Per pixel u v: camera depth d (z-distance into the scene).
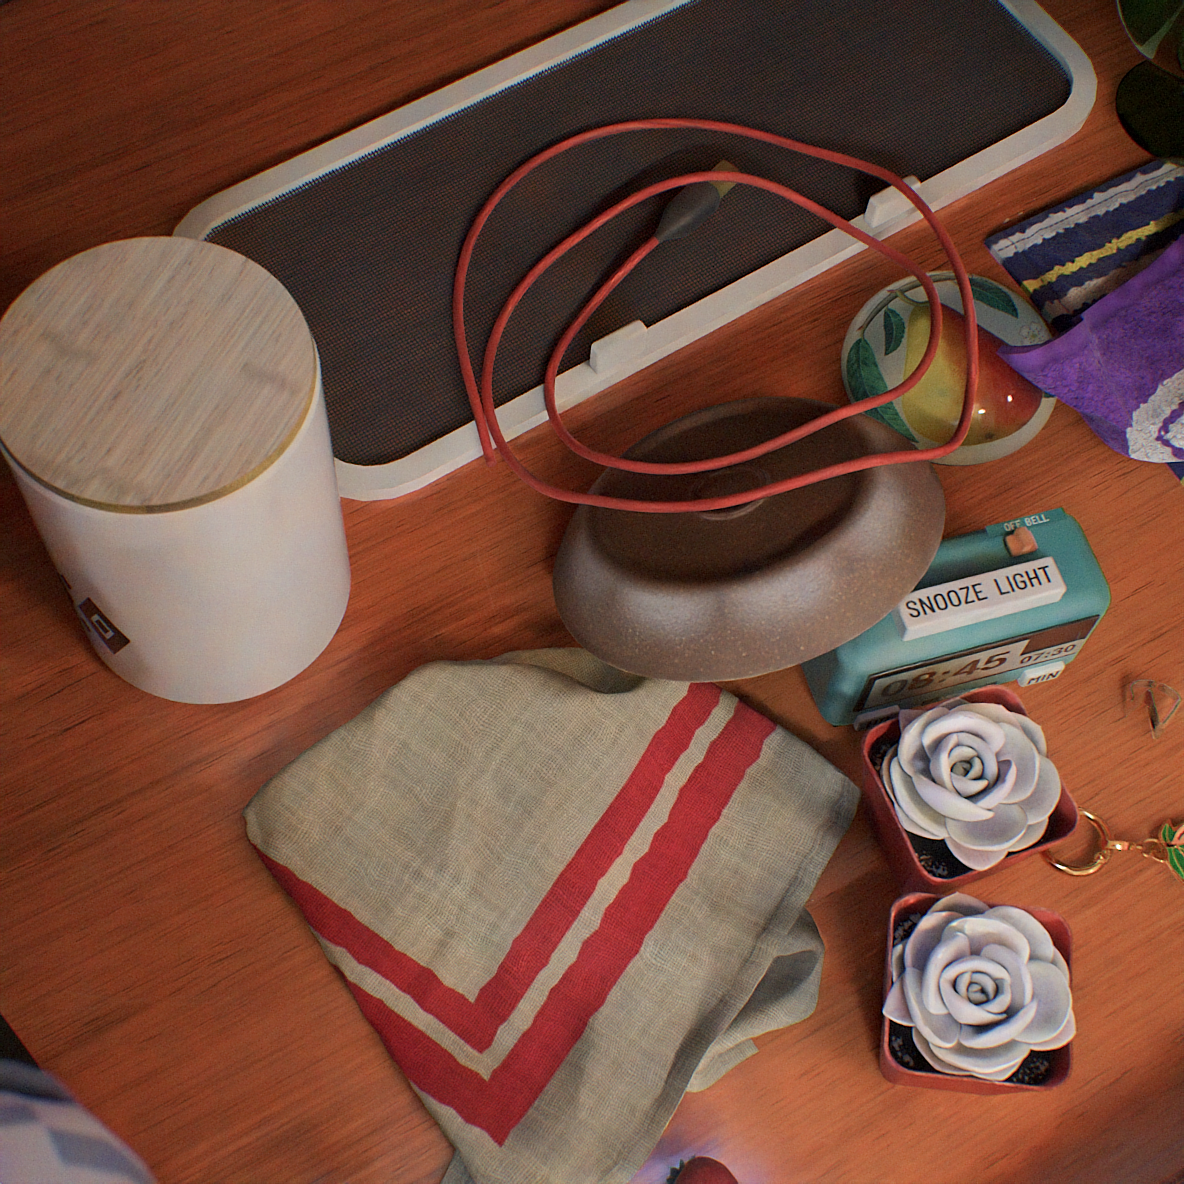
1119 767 0.692
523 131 0.805
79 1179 0.233
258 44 0.823
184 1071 0.625
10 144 0.792
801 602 0.627
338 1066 0.628
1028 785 0.618
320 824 0.649
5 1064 0.247
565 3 0.844
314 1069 0.628
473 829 0.647
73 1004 0.633
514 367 0.752
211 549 0.578
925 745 0.624
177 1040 0.629
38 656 0.689
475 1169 0.602
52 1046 0.626
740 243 0.790
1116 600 0.724
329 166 0.787
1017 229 0.796
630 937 0.637
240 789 0.670
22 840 0.657
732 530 0.654
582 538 0.677
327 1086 0.625
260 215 0.782
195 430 0.561
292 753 0.677
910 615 0.636
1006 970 0.589
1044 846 0.618
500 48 0.830
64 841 0.658
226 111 0.806
